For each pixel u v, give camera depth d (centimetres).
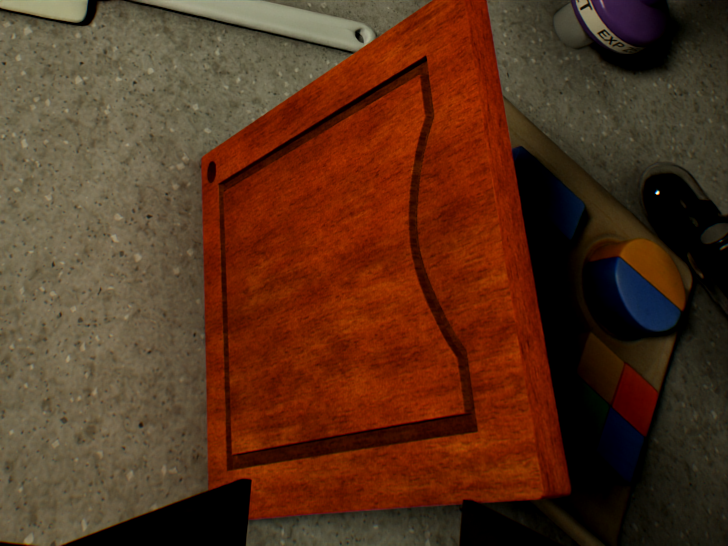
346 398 36.1
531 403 28.7
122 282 45.0
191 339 45.6
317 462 37.0
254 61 53.4
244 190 45.1
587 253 58.0
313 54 55.7
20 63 46.6
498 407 29.7
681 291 57.3
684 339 61.9
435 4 35.2
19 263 43.0
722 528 57.5
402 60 36.4
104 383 42.9
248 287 43.3
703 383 61.2
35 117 45.9
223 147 47.5
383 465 33.7
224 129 50.8
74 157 46.1
